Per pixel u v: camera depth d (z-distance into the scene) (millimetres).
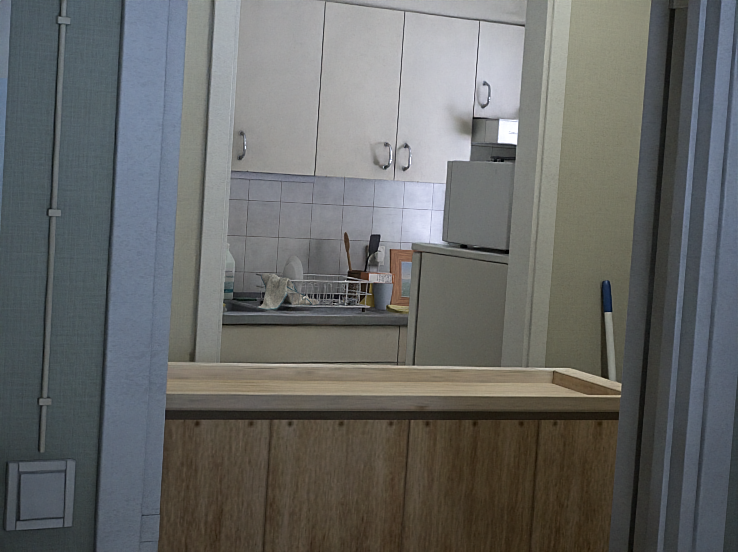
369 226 6433
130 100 1727
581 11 4065
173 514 2854
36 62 1681
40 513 1714
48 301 1707
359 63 5996
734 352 2222
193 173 3555
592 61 4099
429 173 6205
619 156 4175
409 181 6162
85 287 1734
